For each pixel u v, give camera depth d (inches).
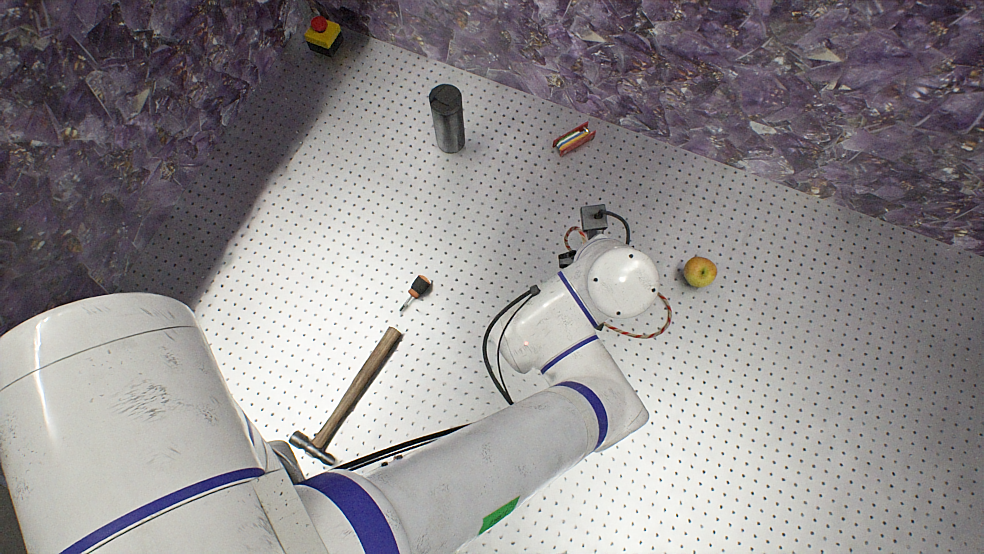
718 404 46.77
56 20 36.53
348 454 45.43
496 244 51.56
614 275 29.91
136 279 50.41
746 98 46.12
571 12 45.63
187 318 16.22
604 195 53.24
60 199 41.67
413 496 17.83
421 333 48.77
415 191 53.37
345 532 15.04
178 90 48.06
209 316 49.27
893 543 43.28
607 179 53.81
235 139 55.27
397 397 46.95
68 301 45.82
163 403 13.85
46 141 38.99
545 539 43.36
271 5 54.73
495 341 32.36
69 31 37.58
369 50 58.88
